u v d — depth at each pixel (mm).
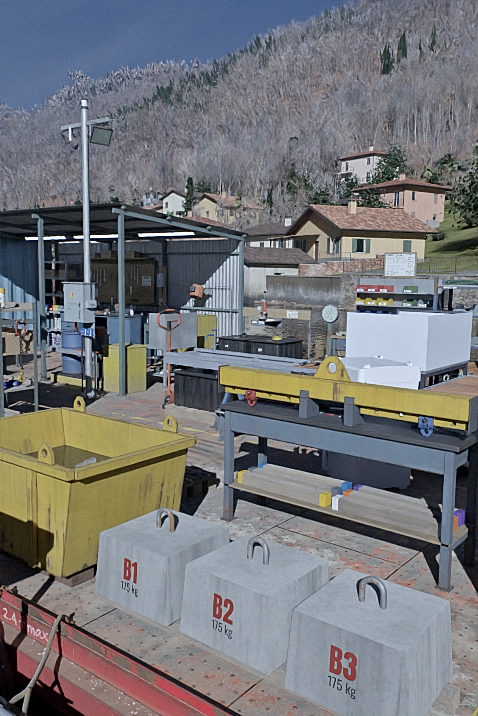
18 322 6326
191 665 2810
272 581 2733
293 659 2517
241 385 4286
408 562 3849
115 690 2797
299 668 2502
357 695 2359
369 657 2326
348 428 3774
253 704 2566
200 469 5118
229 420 4357
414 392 3544
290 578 2763
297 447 6354
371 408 3757
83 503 3347
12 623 3284
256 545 3090
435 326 6640
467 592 3503
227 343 9964
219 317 11121
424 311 7783
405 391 3575
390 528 3693
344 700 2391
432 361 6663
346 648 2379
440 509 3810
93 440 4454
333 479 4315
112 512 3535
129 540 3126
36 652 3066
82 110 8237
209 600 2805
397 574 3692
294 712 2525
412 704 2299
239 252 10669
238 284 10813
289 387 4049
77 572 3494
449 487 3452
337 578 2771
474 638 3063
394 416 3672
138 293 12188
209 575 2802
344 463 5151
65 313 8518
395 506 3856
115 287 12571
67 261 13567
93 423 4438
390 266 8962
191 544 3093
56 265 13705
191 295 11090
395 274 8926
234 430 4340
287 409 4243
